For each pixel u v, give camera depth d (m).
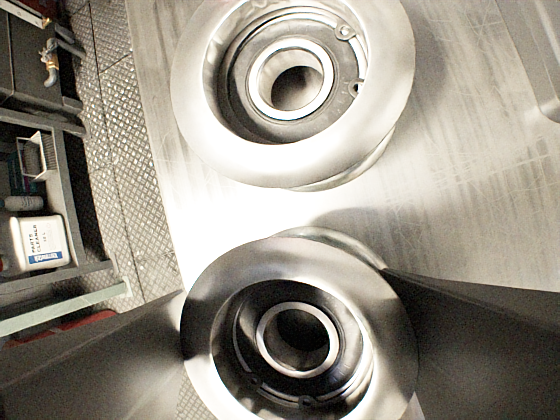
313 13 0.080
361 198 0.104
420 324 0.068
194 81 0.081
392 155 0.100
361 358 0.082
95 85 1.324
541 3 0.072
